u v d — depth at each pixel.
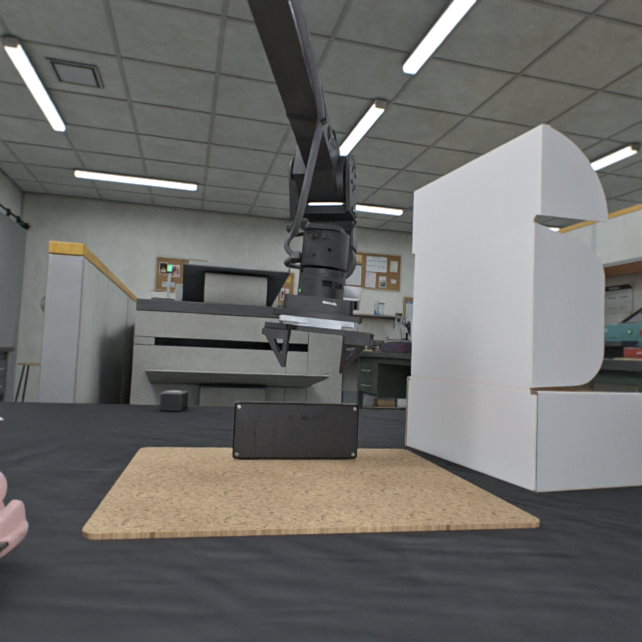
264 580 0.308
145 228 6.559
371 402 6.596
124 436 0.768
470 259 0.670
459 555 0.361
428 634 0.256
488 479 0.593
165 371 1.331
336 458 0.644
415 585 0.310
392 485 0.530
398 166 4.883
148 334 1.588
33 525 0.383
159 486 0.488
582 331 0.583
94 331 1.497
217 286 1.675
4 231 5.418
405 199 5.903
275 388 1.676
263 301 1.709
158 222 6.602
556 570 0.342
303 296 0.613
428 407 0.741
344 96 3.587
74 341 1.263
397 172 5.044
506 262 0.605
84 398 1.404
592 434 0.570
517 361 0.579
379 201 6.023
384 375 4.350
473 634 0.258
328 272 0.617
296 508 0.439
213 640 0.243
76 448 0.666
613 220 2.878
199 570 0.318
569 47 2.928
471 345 0.657
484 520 0.428
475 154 4.504
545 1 2.563
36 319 6.204
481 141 4.242
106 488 0.489
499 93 3.466
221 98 3.703
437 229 0.747
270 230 6.953
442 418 0.707
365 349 6.752
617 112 3.656
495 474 0.601
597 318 0.591
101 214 6.438
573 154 0.575
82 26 2.929
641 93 3.388
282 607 0.277
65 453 0.634
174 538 0.369
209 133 4.306
